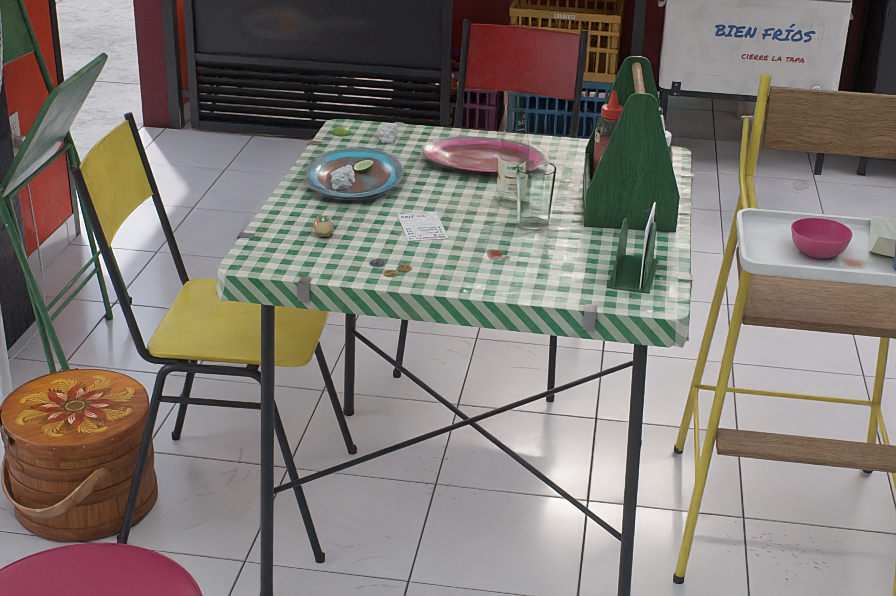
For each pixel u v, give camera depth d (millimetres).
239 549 2733
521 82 3393
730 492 2961
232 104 5201
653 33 5020
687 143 4948
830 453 2519
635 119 2328
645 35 5028
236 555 2716
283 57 4748
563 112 4848
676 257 2325
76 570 1866
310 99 4810
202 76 5126
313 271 2237
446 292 2181
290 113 4840
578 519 2857
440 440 3118
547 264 2286
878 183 4645
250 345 2589
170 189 4421
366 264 2267
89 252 3973
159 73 4845
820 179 4662
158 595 1824
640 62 2507
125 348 3463
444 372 3399
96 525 2731
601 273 2260
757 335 3621
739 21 4480
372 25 4644
